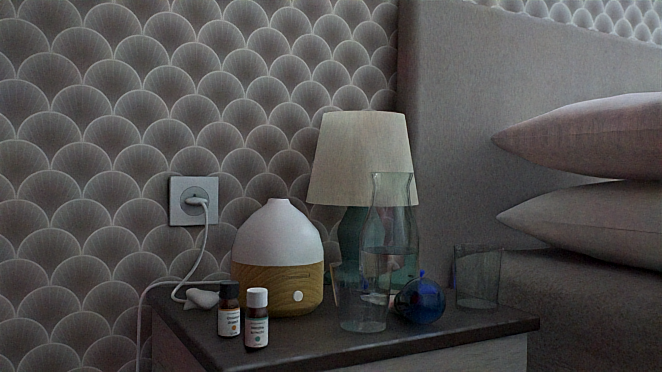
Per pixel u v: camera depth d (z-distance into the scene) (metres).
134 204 0.874
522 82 1.206
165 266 0.901
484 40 1.145
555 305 0.873
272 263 0.702
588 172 0.987
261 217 0.733
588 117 0.925
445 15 1.090
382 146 0.873
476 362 0.708
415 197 0.913
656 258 0.845
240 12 0.950
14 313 0.796
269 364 0.550
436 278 1.102
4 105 0.781
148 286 0.889
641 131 0.830
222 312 0.619
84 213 0.838
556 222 0.972
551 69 1.251
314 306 0.737
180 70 0.903
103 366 0.859
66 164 0.823
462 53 1.116
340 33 1.051
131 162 0.869
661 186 0.904
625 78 1.391
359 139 0.871
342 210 1.067
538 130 1.017
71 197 0.828
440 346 0.661
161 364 0.814
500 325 0.711
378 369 0.631
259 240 0.710
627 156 0.870
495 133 1.170
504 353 0.733
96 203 0.846
